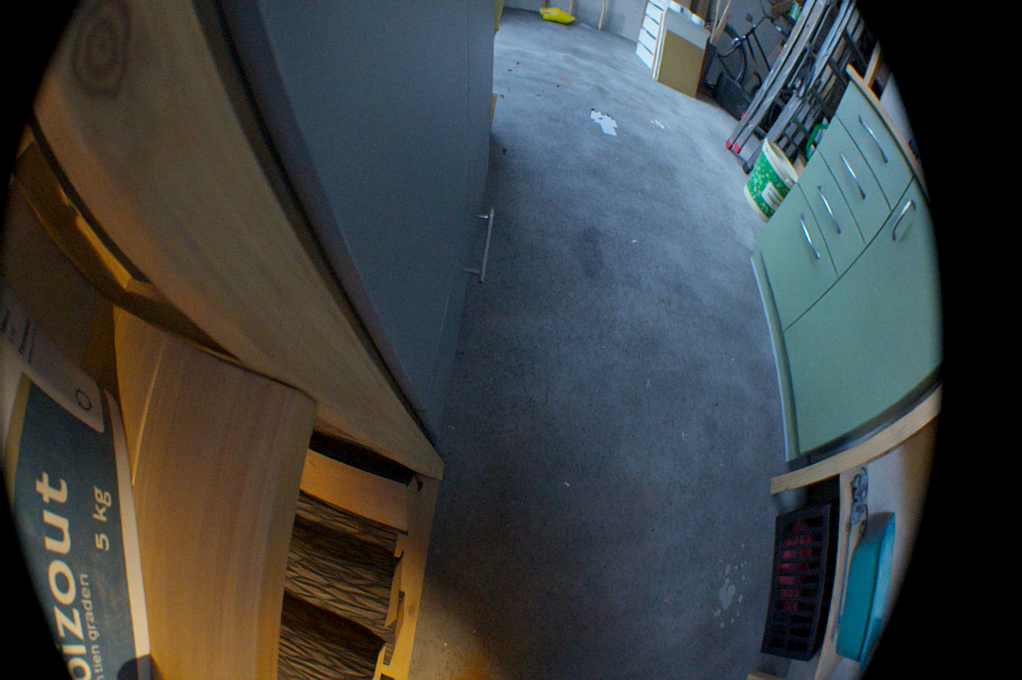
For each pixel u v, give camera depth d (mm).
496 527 568
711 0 1053
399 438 235
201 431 86
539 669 447
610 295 762
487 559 544
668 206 910
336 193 110
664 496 568
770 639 323
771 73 615
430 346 354
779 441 575
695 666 383
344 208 119
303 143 83
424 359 330
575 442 627
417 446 311
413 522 478
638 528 548
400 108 153
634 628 460
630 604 484
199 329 124
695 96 1432
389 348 221
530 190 904
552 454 619
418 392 320
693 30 1056
